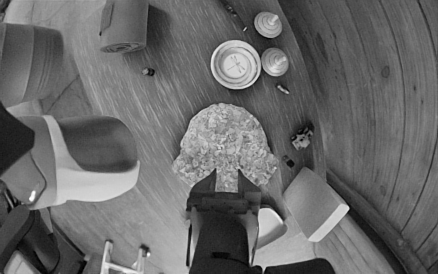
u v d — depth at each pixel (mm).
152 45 278
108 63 279
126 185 119
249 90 321
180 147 352
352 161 584
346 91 481
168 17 261
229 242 128
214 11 263
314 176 336
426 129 155
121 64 284
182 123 335
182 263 1340
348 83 452
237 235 141
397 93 240
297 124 350
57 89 735
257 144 299
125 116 321
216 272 94
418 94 160
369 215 466
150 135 339
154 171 367
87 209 1075
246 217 161
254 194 181
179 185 383
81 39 247
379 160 395
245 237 148
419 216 167
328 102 637
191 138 305
